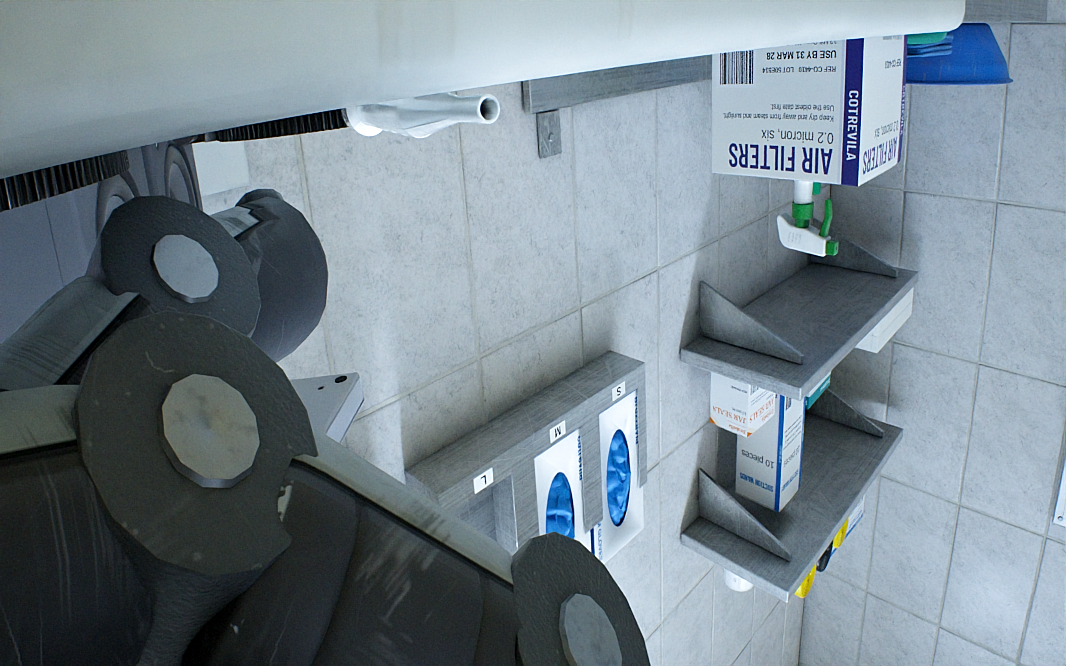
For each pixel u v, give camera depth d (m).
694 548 1.269
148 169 0.348
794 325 1.227
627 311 1.061
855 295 1.330
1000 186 1.289
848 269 1.473
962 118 1.316
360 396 0.419
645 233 1.064
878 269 1.422
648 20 0.068
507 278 0.862
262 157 0.615
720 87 0.695
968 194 1.341
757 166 0.684
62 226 0.245
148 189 0.351
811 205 0.972
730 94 0.688
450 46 0.051
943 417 1.484
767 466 1.258
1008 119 1.248
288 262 0.088
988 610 1.485
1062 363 1.264
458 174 0.781
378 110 0.132
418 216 0.750
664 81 1.010
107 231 0.067
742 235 1.293
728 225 1.249
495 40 0.054
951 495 1.505
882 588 1.697
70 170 0.165
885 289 1.344
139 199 0.073
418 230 0.753
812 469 1.426
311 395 0.399
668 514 1.251
